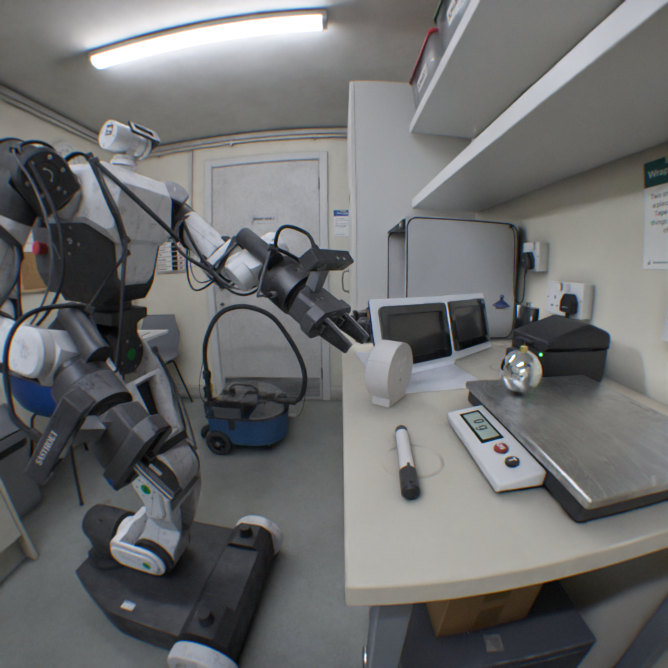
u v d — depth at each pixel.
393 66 1.392
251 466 1.734
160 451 0.665
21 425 0.240
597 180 0.544
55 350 0.317
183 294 2.544
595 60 0.234
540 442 0.285
